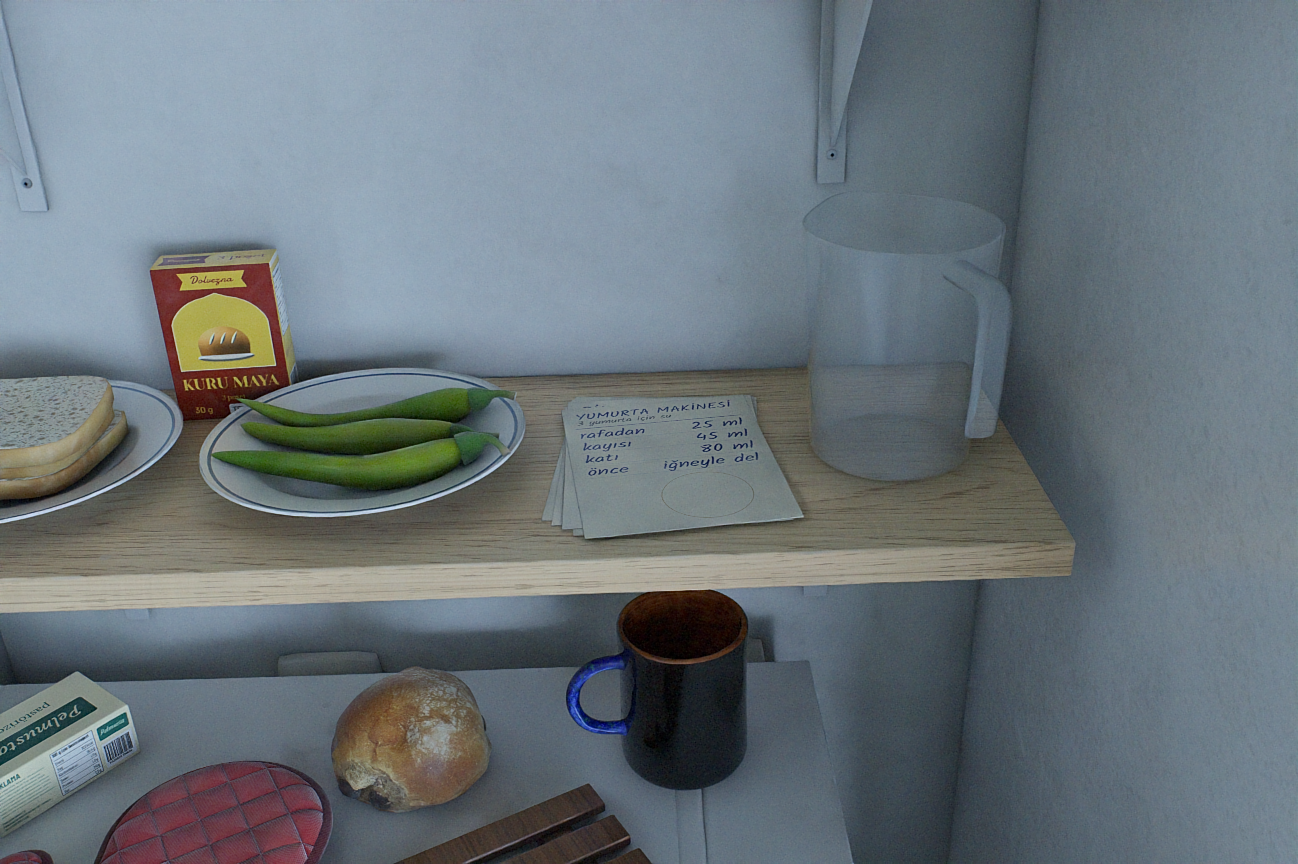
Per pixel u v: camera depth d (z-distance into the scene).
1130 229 0.630
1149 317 0.610
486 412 0.780
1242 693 0.526
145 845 0.714
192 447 0.784
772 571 0.662
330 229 0.820
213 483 0.700
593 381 0.857
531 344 0.860
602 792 0.784
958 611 0.970
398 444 0.741
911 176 0.813
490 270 0.835
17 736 0.783
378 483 0.706
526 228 0.823
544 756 0.816
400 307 0.845
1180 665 0.587
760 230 0.827
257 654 0.972
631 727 0.775
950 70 0.783
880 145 0.804
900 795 1.054
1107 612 0.680
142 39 0.762
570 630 0.968
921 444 0.762
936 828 1.072
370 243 0.825
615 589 0.664
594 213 0.819
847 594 0.960
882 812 1.062
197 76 0.773
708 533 0.676
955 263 0.841
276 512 0.667
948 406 0.808
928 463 0.740
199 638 0.964
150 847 0.713
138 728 0.849
